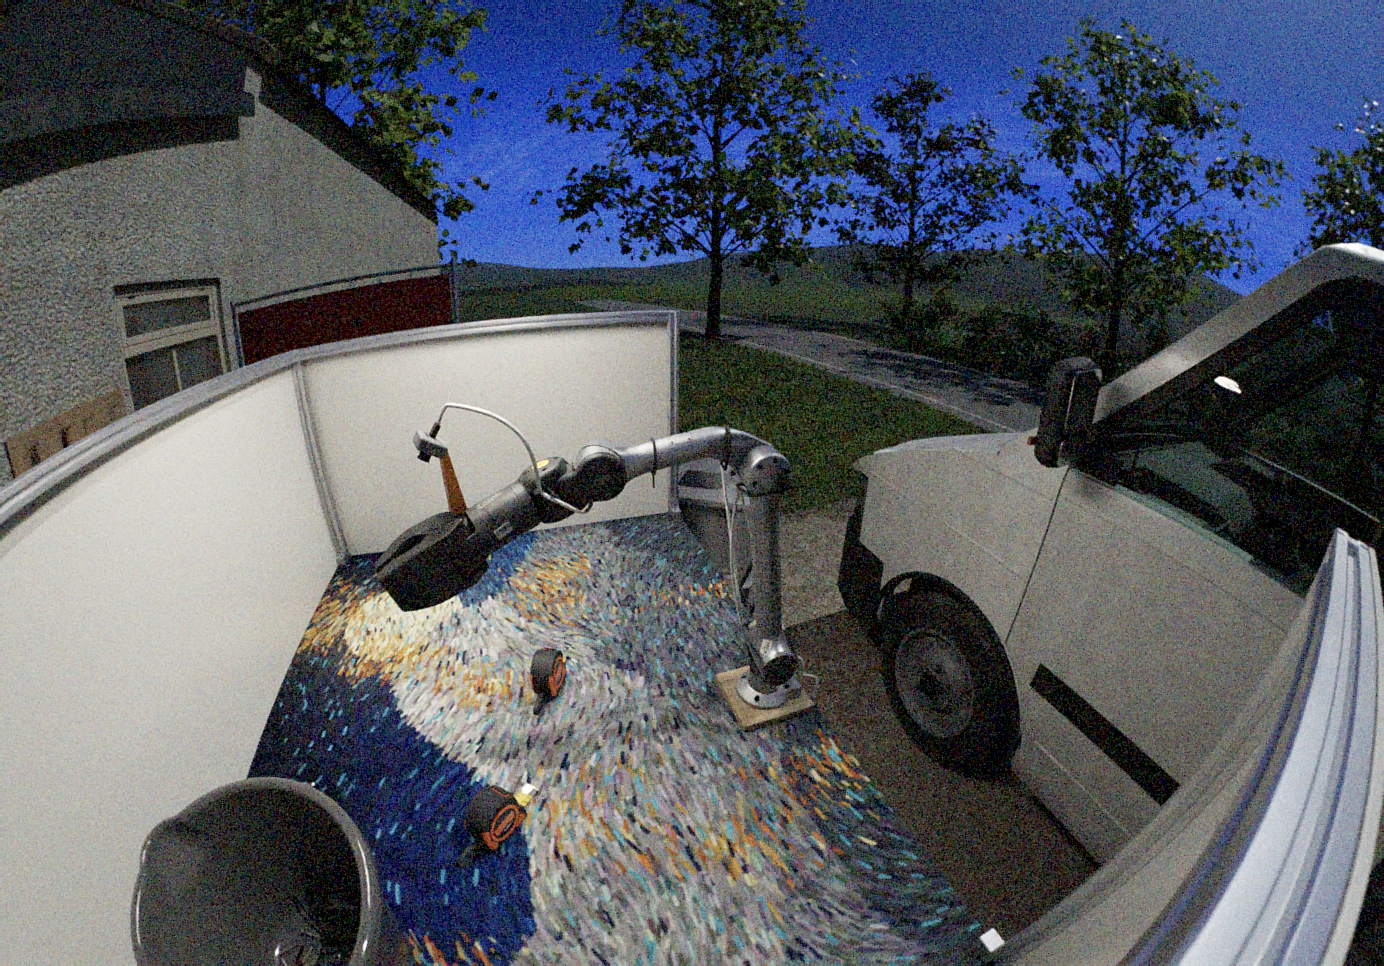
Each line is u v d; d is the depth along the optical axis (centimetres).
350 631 99.2
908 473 162.1
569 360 131.8
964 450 136.0
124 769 29.3
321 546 114.7
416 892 49.2
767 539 72.1
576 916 50.4
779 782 72.2
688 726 83.3
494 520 56.7
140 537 43.6
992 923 101.5
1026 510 114.3
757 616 80.2
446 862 54.7
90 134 45.7
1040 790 110.9
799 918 50.9
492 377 126.2
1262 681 18.0
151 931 16.5
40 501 23.1
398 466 126.0
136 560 42.1
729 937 48.8
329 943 37.6
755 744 79.6
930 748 159.5
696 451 63.8
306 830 40.6
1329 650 6.5
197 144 113.5
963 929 45.8
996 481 123.7
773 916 51.4
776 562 74.5
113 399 95.4
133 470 42.7
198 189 126.4
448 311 215.8
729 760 76.5
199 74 111.4
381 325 205.8
